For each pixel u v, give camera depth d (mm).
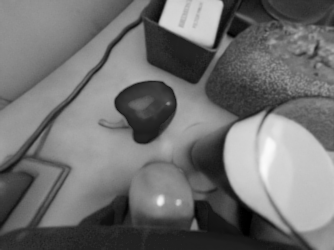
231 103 193
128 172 174
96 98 198
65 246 67
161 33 161
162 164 132
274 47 137
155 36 168
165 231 76
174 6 174
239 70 149
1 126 175
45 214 155
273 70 136
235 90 168
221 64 174
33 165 150
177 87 220
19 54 167
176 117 204
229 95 181
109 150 179
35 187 145
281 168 81
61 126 181
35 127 178
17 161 147
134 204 105
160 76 222
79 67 209
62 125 182
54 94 193
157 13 189
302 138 88
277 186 78
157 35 166
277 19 231
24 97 187
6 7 143
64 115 186
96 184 167
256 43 146
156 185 108
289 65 133
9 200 129
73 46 211
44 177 148
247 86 153
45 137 176
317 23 239
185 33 165
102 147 179
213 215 104
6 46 156
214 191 179
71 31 198
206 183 182
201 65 177
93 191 164
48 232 75
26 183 138
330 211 77
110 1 225
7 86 175
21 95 192
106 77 209
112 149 180
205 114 211
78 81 202
